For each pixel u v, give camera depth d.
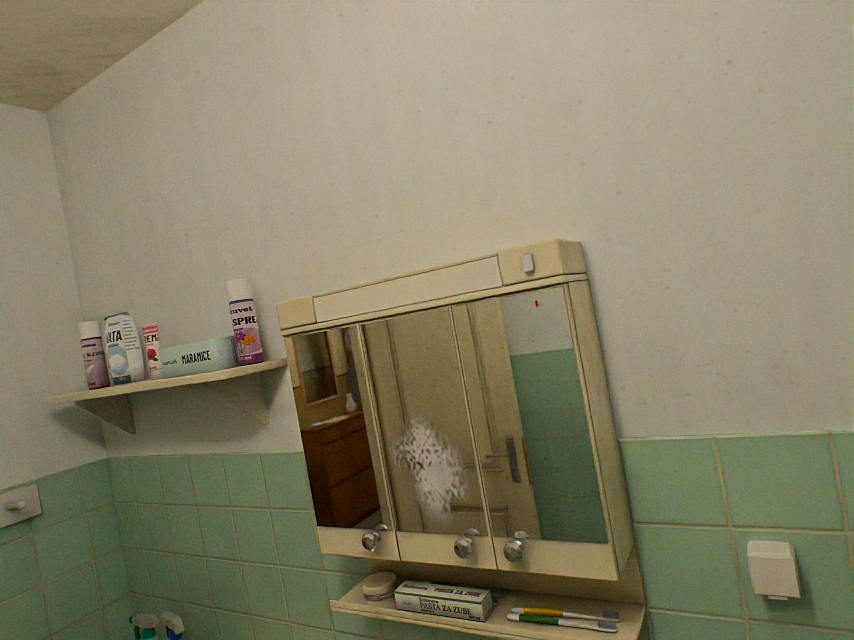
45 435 1.646
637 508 0.938
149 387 1.316
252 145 1.330
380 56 1.124
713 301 0.858
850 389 0.780
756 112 0.807
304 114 1.240
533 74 0.968
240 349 1.260
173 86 1.457
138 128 1.549
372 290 1.000
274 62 1.271
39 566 1.576
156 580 1.697
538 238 0.991
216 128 1.389
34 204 1.716
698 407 0.883
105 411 1.623
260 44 1.287
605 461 0.860
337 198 1.214
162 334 1.580
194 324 1.504
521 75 0.979
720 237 0.845
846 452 0.783
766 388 0.832
